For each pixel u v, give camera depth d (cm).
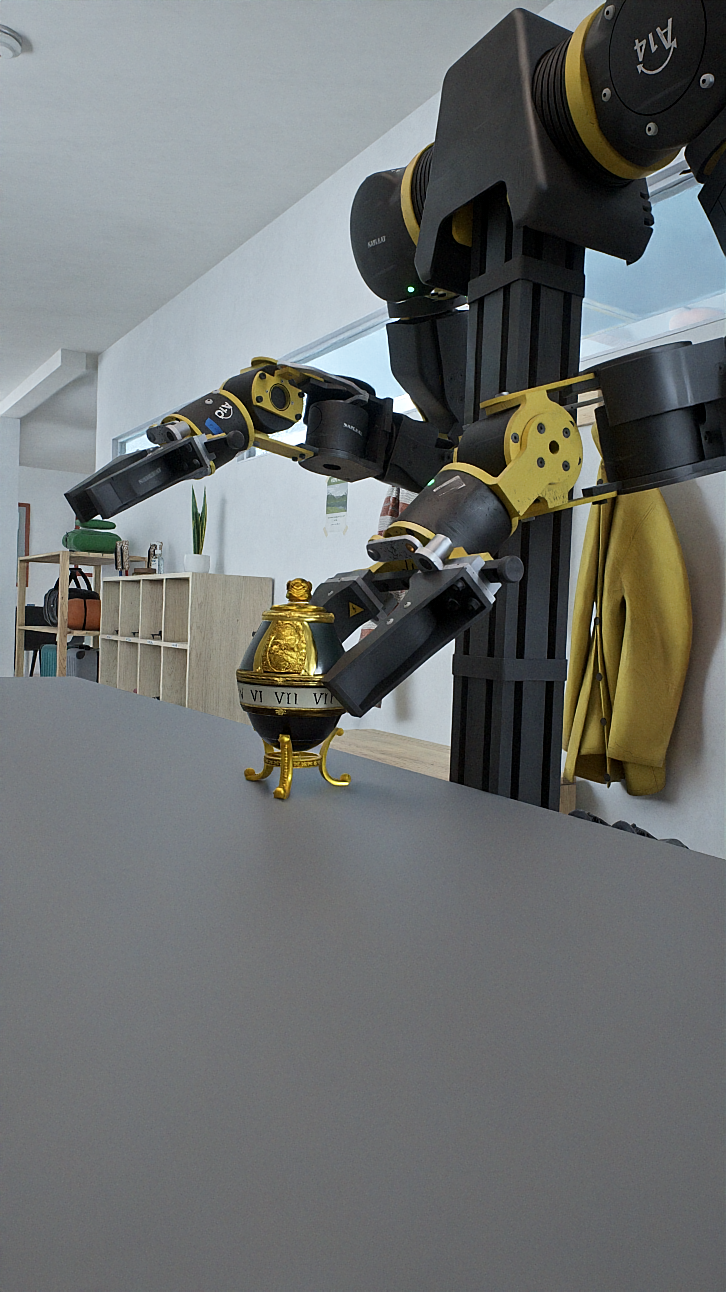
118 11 246.3
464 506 47.2
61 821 36.0
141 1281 11.6
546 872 31.2
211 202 355.6
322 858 31.9
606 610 193.3
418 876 30.1
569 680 202.6
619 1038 18.9
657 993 21.3
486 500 47.6
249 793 42.9
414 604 41.5
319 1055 17.6
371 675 42.9
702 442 52.4
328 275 330.9
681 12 48.2
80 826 35.3
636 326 481.4
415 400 86.2
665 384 48.2
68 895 26.8
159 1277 11.7
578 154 57.3
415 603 41.6
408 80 271.3
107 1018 18.9
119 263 421.7
